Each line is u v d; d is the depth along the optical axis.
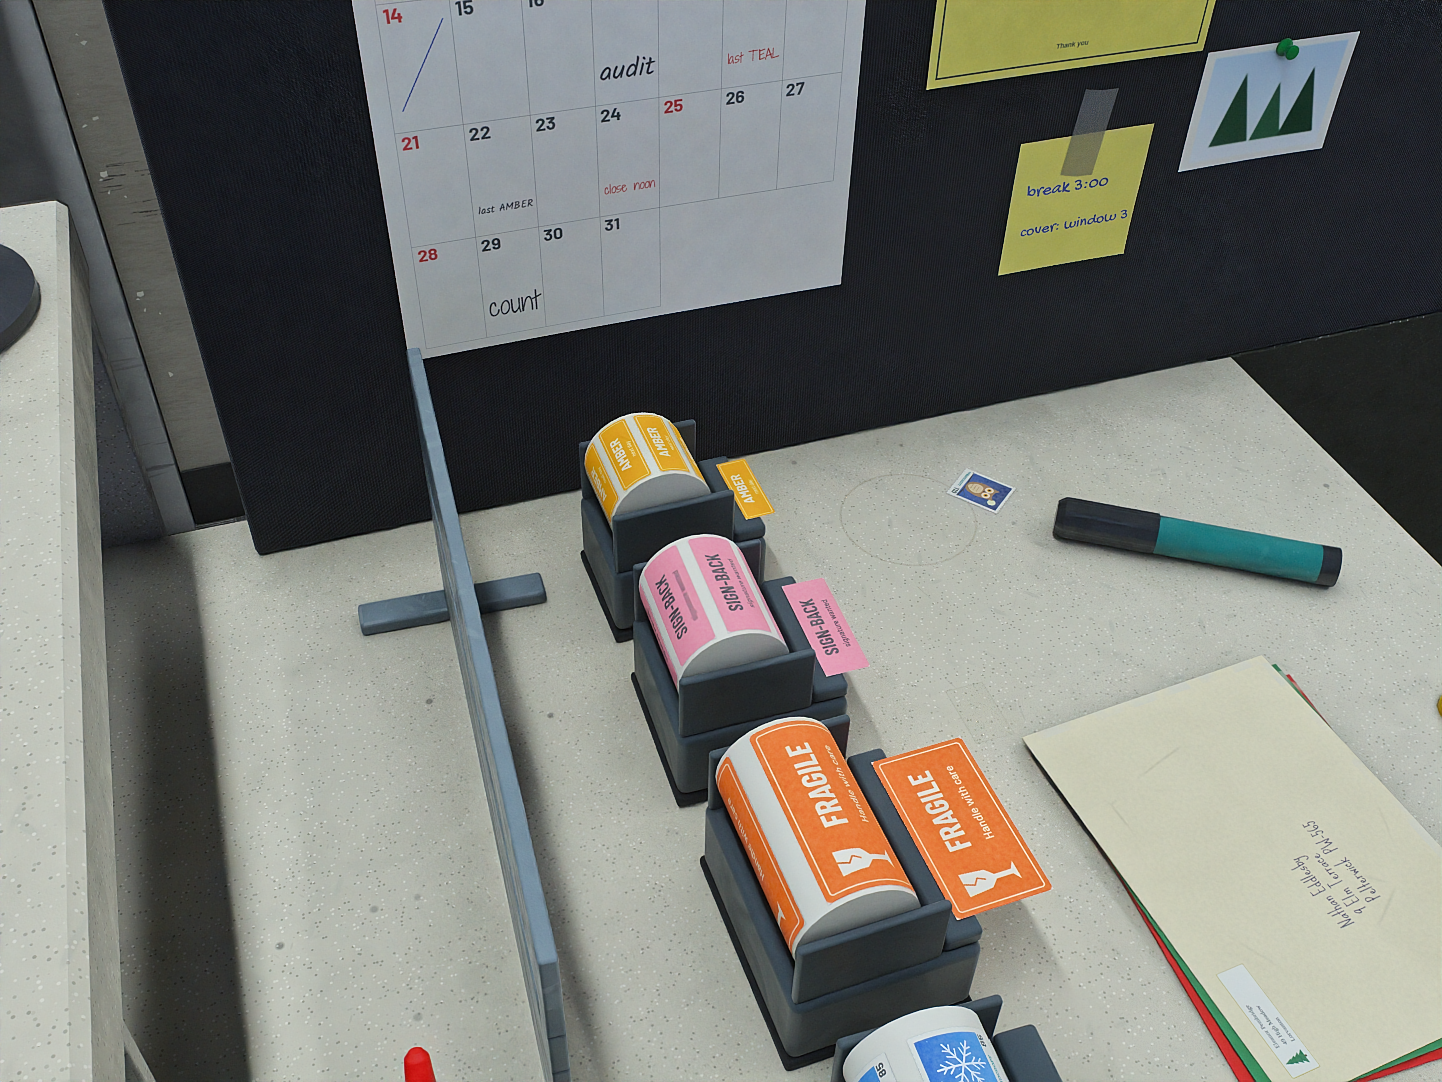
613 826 0.611
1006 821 0.554
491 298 0.667
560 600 0.708
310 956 0.563
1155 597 0.718
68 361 0.541
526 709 0.657
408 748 0.639
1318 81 0.746
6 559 0.459
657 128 0.637
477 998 0.552
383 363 0.673
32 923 0.364
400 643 0.685
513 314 0.677
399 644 0.684
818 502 0.765
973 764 0.574
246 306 0.630
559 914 0.579
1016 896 0.529
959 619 0.704
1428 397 0.962
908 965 0.514
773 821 0.510
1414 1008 0.547
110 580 0.712
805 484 0.775
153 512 0.723
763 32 0.623
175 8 0.538
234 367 0.648
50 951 0.358
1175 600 0.717
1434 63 0.765
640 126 0.634
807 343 0.751
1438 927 0.574
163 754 0.634
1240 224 0.797
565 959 0.565
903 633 0.696
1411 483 1.024
